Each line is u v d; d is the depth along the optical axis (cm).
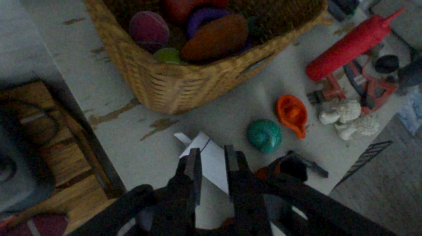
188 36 38.5
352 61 59.4
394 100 61.1
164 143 32.8
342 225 6.8
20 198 34.3
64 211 42.6
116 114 31.7
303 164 30.4
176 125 34.5
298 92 47.6
